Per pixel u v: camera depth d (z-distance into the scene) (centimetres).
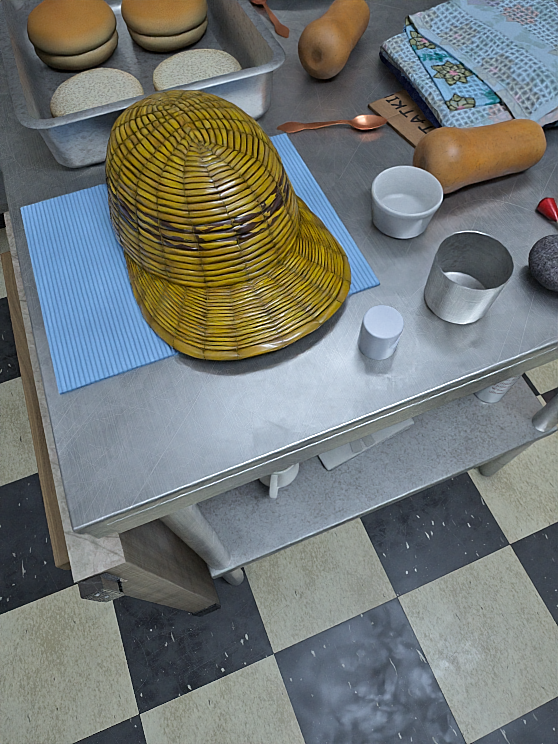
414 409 40.6
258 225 38.2
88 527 34.4
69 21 54.9
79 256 45.1
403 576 115.8
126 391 38.9
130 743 101.3
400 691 105.1
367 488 93.5
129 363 39.8
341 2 56.6
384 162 50.8
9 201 48.9
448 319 41.0
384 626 111.0
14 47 51.5
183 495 36.5
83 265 44.6
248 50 55.1
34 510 124.1
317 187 48.8
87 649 109.5
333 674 106.7
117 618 112.4
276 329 39.1
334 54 53.4
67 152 48.2
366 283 43.2
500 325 41.3
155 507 36.2
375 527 121.1
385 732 101.7
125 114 41.2
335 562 117.5
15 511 124.0
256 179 36.7
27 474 128.5
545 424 95.8
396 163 50.7
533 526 120.6
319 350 40.4
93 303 42.6
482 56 51.9
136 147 37.9
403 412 40.1
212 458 36.3
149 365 40.0
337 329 41.4
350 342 40.8
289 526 90.4
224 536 89.7
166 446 36.8
